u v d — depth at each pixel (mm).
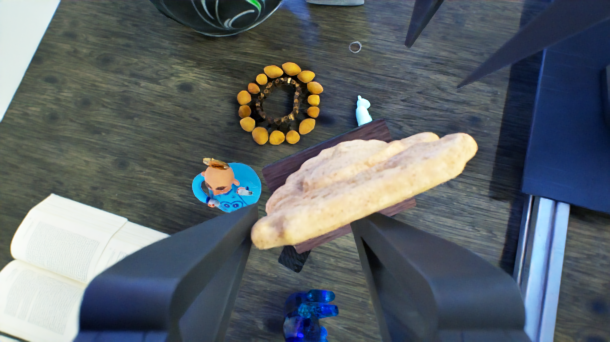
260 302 489
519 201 500
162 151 547
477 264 79
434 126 532
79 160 552
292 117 522
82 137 560
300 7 591
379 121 238
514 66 546
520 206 498
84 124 565
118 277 72
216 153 542
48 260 492
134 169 543
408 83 550
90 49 596
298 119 539
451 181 512
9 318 485
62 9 617
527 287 438
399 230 105
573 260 478
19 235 500
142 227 521
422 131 531
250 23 567
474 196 505
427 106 539
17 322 484
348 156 142
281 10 592
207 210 522
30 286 489
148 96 570
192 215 522
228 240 105
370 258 121
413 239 97
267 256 502
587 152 464
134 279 71
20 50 576
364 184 108
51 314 480
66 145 559
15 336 498
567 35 115
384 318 104
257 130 526
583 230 486
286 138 527
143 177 540
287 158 240
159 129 556
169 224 521
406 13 577
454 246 90
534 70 543
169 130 555
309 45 574
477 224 496
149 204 529
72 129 564
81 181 544
